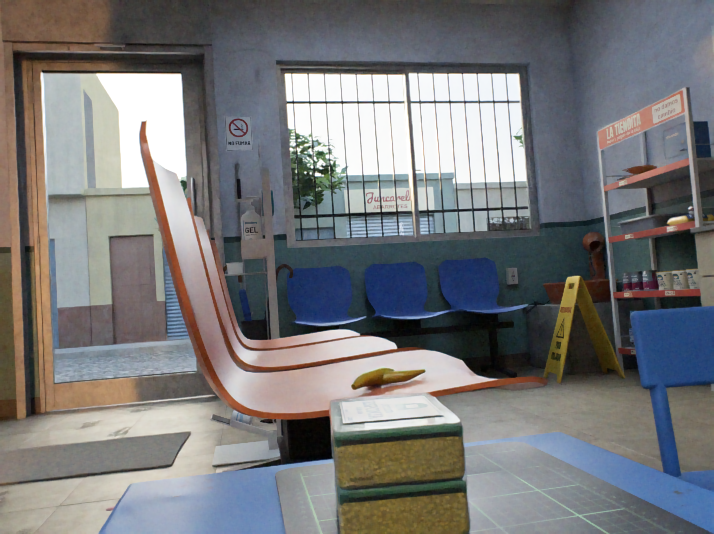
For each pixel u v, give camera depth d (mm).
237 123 4066
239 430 2788
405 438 333
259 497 438
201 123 4020
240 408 698
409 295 4132
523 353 4361
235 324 2063
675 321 934
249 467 1939
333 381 1010
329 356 1475
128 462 2296
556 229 4476
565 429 2380
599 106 4286
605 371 3738
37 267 3767
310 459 811
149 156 669
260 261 4040
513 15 4523
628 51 3942
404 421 354
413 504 331
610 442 2143
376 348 1509
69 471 2215
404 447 332
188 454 2389
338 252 4147
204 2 3900
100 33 3762
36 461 2423
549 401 2980
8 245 3746
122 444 2631
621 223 3649
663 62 3630
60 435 2958
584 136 4489
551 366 3673
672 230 3166
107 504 1824
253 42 4127
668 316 935
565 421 2520
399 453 332
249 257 2346
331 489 437
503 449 514
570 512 362
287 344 2039
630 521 342
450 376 923
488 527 347
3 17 3658
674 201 3604
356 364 1105
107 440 2719
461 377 897
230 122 4057
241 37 4113
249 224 2360
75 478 2145
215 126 3882
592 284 3918
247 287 4013
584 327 3833
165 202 911
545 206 4471
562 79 4567
